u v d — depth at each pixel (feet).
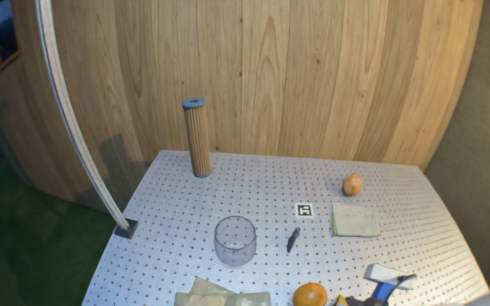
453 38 1.203
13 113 2.678
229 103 2.457
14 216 3.666
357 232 1.417
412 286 0.914
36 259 2.838
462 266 0.834
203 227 1.580
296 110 2.425
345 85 2.116
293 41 1.887
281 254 1.374
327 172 2.138
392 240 1.327
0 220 3.293
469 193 1.735
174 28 1.870
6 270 2.122
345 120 2.414
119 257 1.258
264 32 1.862
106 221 4.398
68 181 4.012
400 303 0.838
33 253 2.936
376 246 1.315
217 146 2.881
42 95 2.400
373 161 2.771
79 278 2.902
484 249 1.311
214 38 1.948
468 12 0.834
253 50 2.011
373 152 2.665
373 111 2.257
